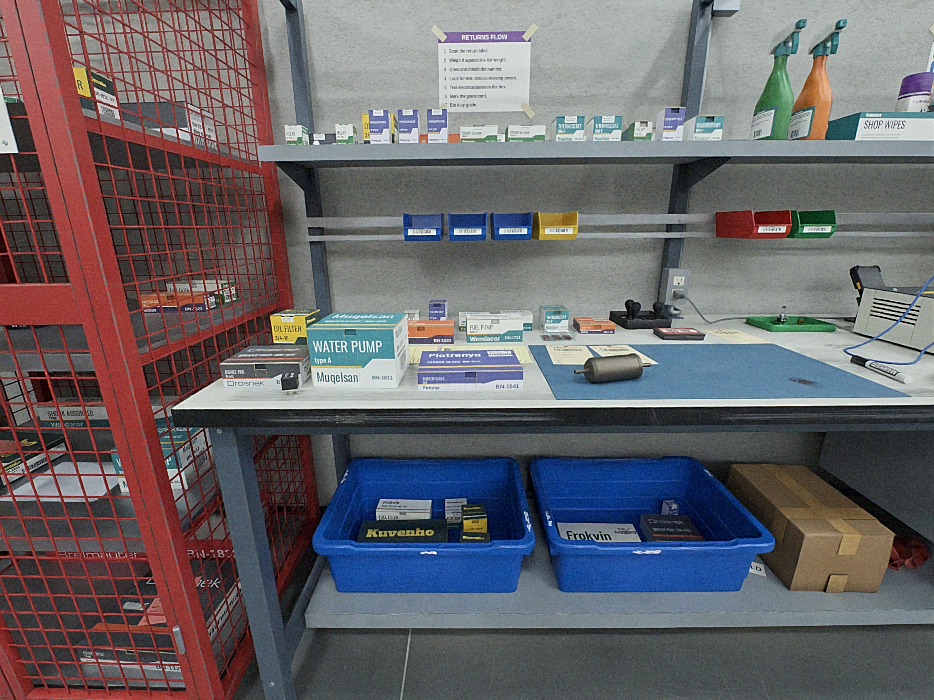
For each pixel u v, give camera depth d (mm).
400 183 1335
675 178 1276
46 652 1083
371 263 1408
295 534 1465
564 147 1007
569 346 1045
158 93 1221
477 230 1119
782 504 1206
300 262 1410
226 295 1256
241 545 850
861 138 1016
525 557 1283
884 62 1223
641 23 1203
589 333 1182
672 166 1312
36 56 581
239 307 1200
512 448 1604
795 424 710
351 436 1596
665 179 1324
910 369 863
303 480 1528
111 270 684
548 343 1087
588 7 1193
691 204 1344
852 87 1243
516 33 1213
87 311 691
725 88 1248
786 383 786
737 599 1125
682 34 1209
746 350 998
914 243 1371
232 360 808
